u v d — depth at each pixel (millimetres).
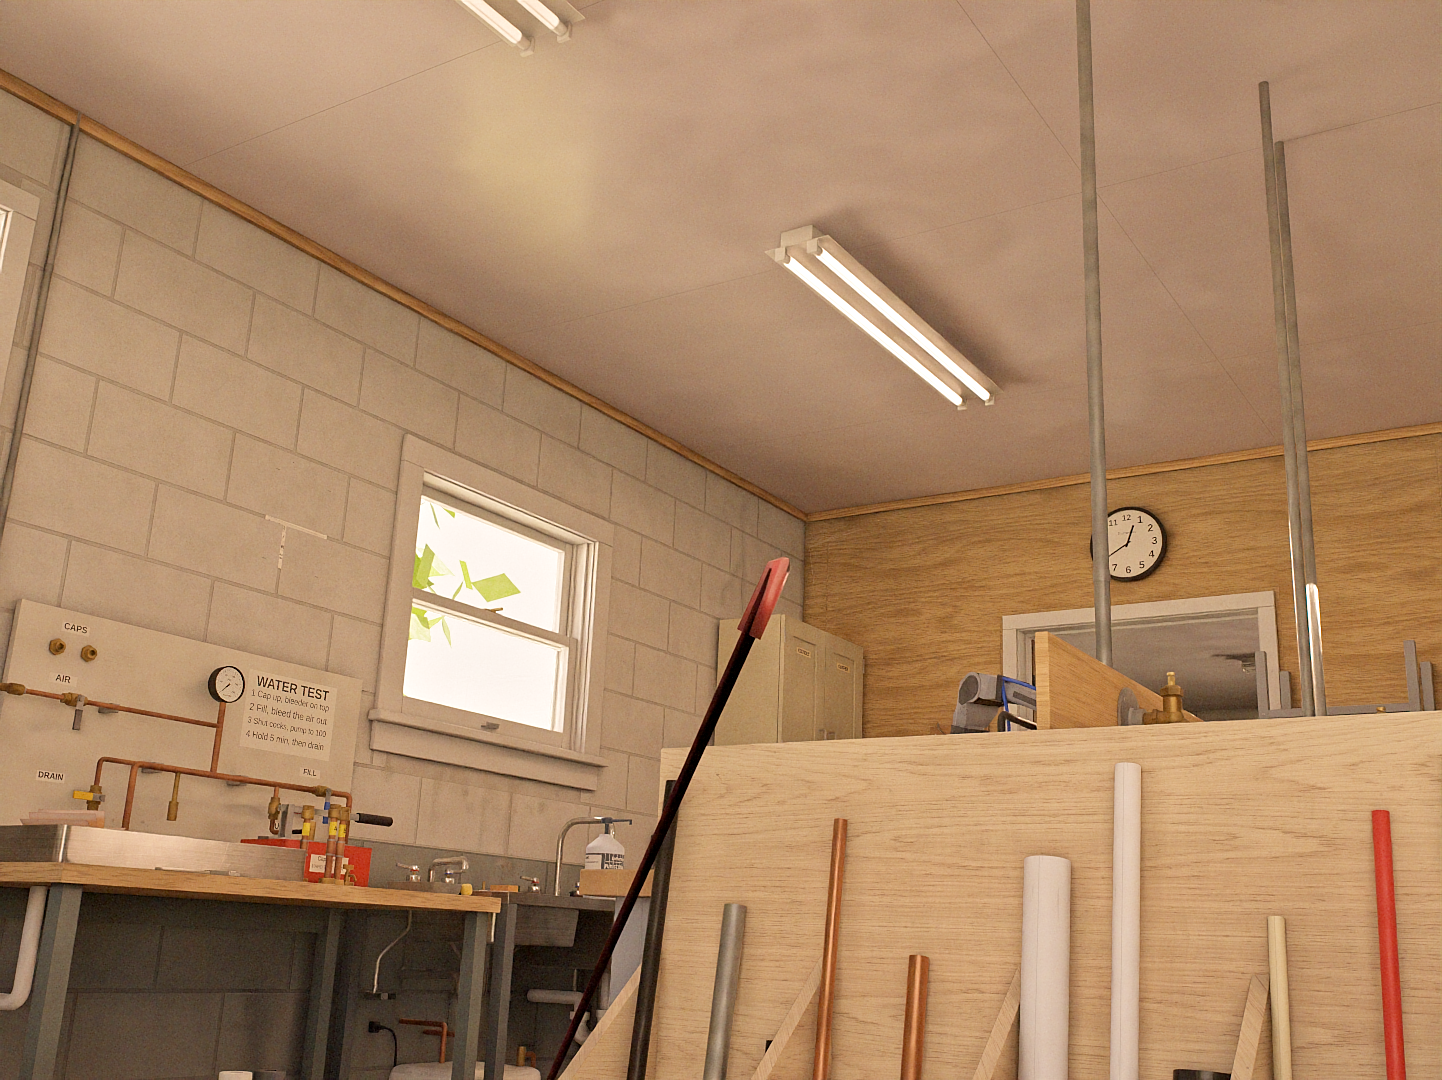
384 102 3396
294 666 3834
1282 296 3030
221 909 3517
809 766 1720
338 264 4156
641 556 5303
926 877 1604
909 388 4958
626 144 3530
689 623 5522
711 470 5763
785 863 1704
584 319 4522
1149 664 9243
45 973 2579
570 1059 4640
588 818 4546
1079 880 1510
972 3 2959
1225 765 1460
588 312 4471
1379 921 1323
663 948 1765
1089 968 1482
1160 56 3104
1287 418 2955
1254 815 1433
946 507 6043
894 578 6091
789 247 3908
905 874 1618
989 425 5267
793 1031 1546
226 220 3849
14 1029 3106
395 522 4245
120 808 3350
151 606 3516
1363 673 4990
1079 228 3839
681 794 1642
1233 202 3678
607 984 4340
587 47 3156
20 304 3314
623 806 5034
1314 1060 1348
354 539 4107
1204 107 3280
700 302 4370
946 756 1628
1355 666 5010
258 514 3828
